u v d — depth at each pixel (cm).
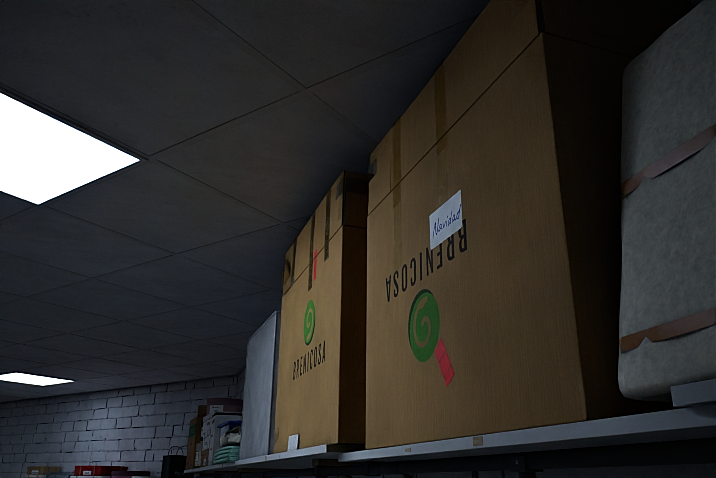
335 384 154.4
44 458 680.7
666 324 64.9
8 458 722.7
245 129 169.3
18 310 351.9
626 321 71.6
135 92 153.6
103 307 343.3
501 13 105.3
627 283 73.0
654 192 73.4
